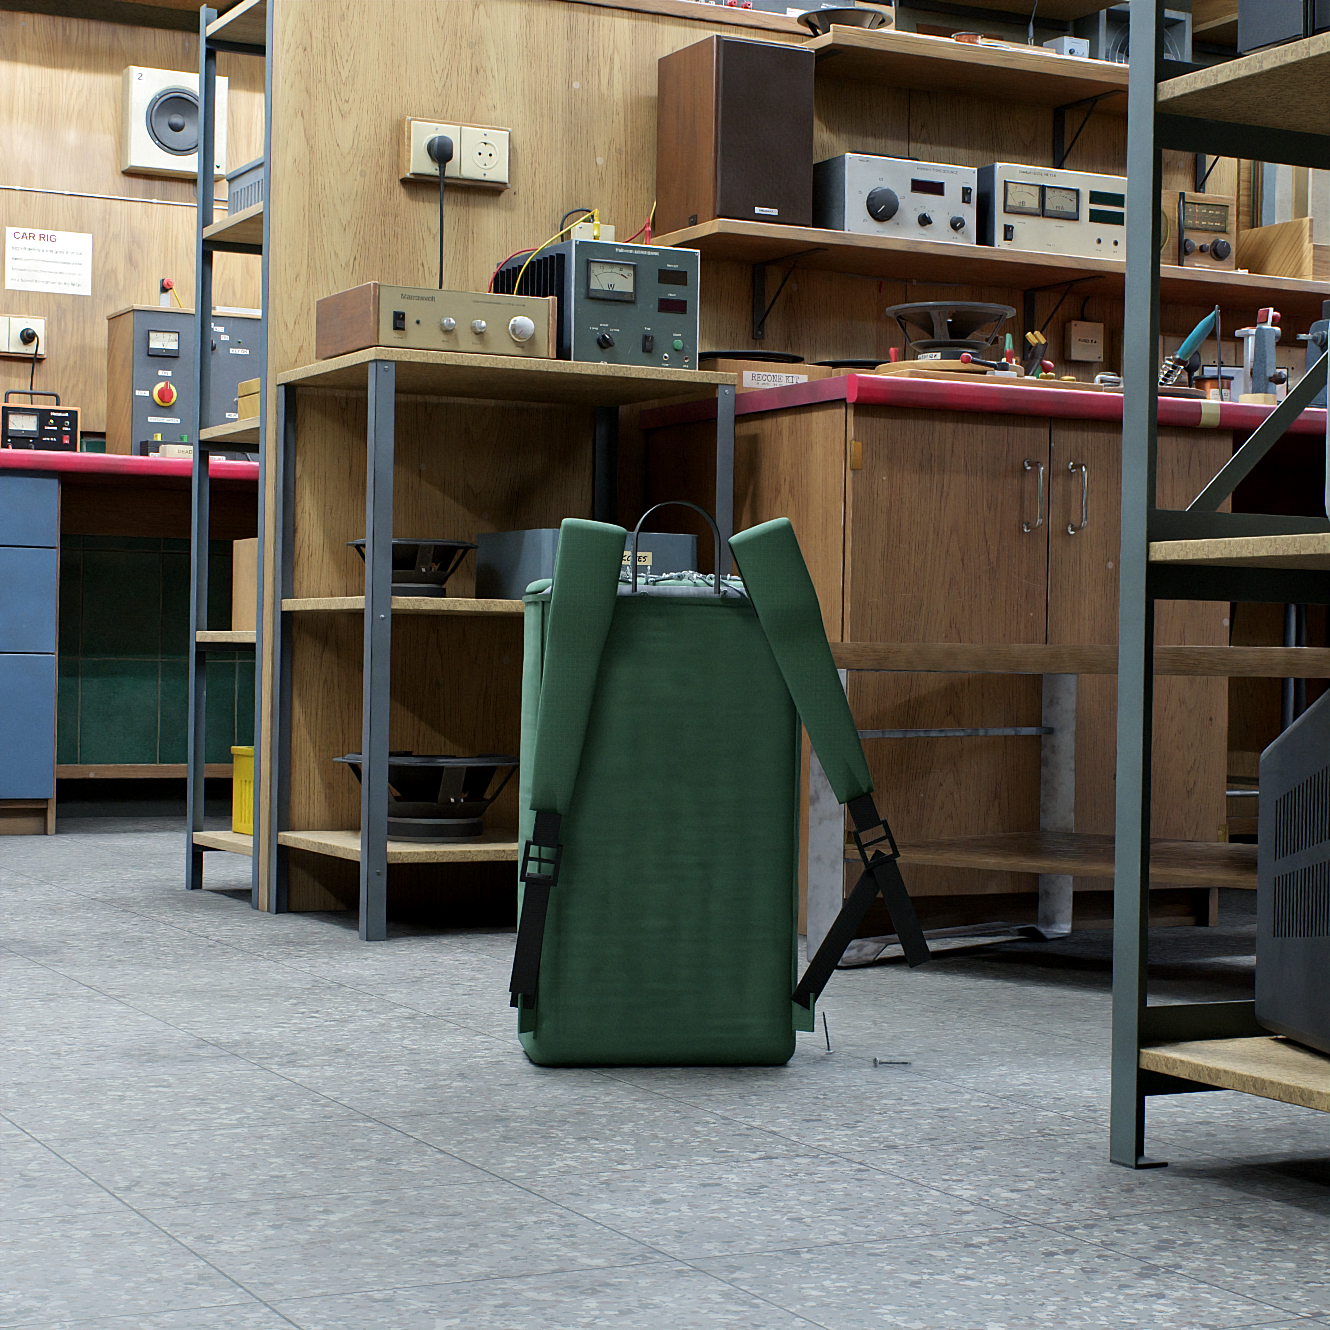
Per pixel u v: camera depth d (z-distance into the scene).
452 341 3.905
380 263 4.266
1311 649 3.102
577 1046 2.652
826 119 4.643
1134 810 2.179
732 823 2.674
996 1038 2.920
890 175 4.411
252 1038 2.823
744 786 2.675
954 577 3.959
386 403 3.799
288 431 4.190
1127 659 2.190
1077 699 4.064
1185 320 5.007
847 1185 2.086
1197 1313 1.691
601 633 2.634
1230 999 3.299
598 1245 1.858
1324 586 2.295
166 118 6.470
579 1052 2.652
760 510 4.116
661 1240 1.877
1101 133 4.913
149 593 6.536
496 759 3.988
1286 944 2.175
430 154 4.256
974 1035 2.941
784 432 4.051
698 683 2.667
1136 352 2.184
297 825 4.213
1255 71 2.058
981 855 3.485
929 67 4.547
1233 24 7.750
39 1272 1.748
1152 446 2.212
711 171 4.292
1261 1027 2.269
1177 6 7.957
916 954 2.685
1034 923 4.093
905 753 3.923
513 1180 2.083
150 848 5.498
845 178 4.375
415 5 4.288
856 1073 2.655
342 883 4.249
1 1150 2.170
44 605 5.801
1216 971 3.601
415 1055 2.724
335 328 3.978
